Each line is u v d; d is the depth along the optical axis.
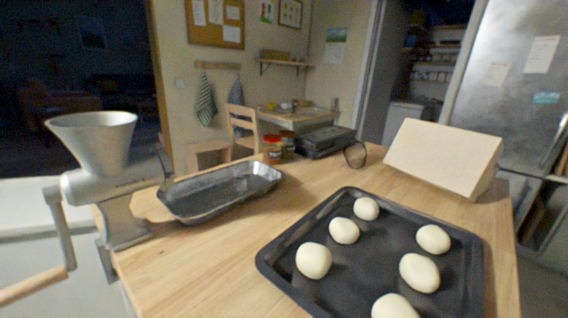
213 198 0.596
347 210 0.586
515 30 1.390
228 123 2.358
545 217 1.713
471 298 0.349
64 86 4.880
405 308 0.310
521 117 1.456
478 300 0.347
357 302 0.353
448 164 0.664
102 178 0.372
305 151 0.897
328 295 0.361
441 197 0.684
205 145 2.264
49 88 4.770
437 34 3.986
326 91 3.148
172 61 1.953
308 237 0.482
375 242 0.481
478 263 0.417
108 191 0.379
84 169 0.367
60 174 2.438
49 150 3.006
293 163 0.853
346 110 3.008
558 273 1.608
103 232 0.426
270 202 0.598
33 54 4.479
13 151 2.903
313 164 0.856
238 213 0.545
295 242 0.463
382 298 0.329
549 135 1.392
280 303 0.344
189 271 0.386
